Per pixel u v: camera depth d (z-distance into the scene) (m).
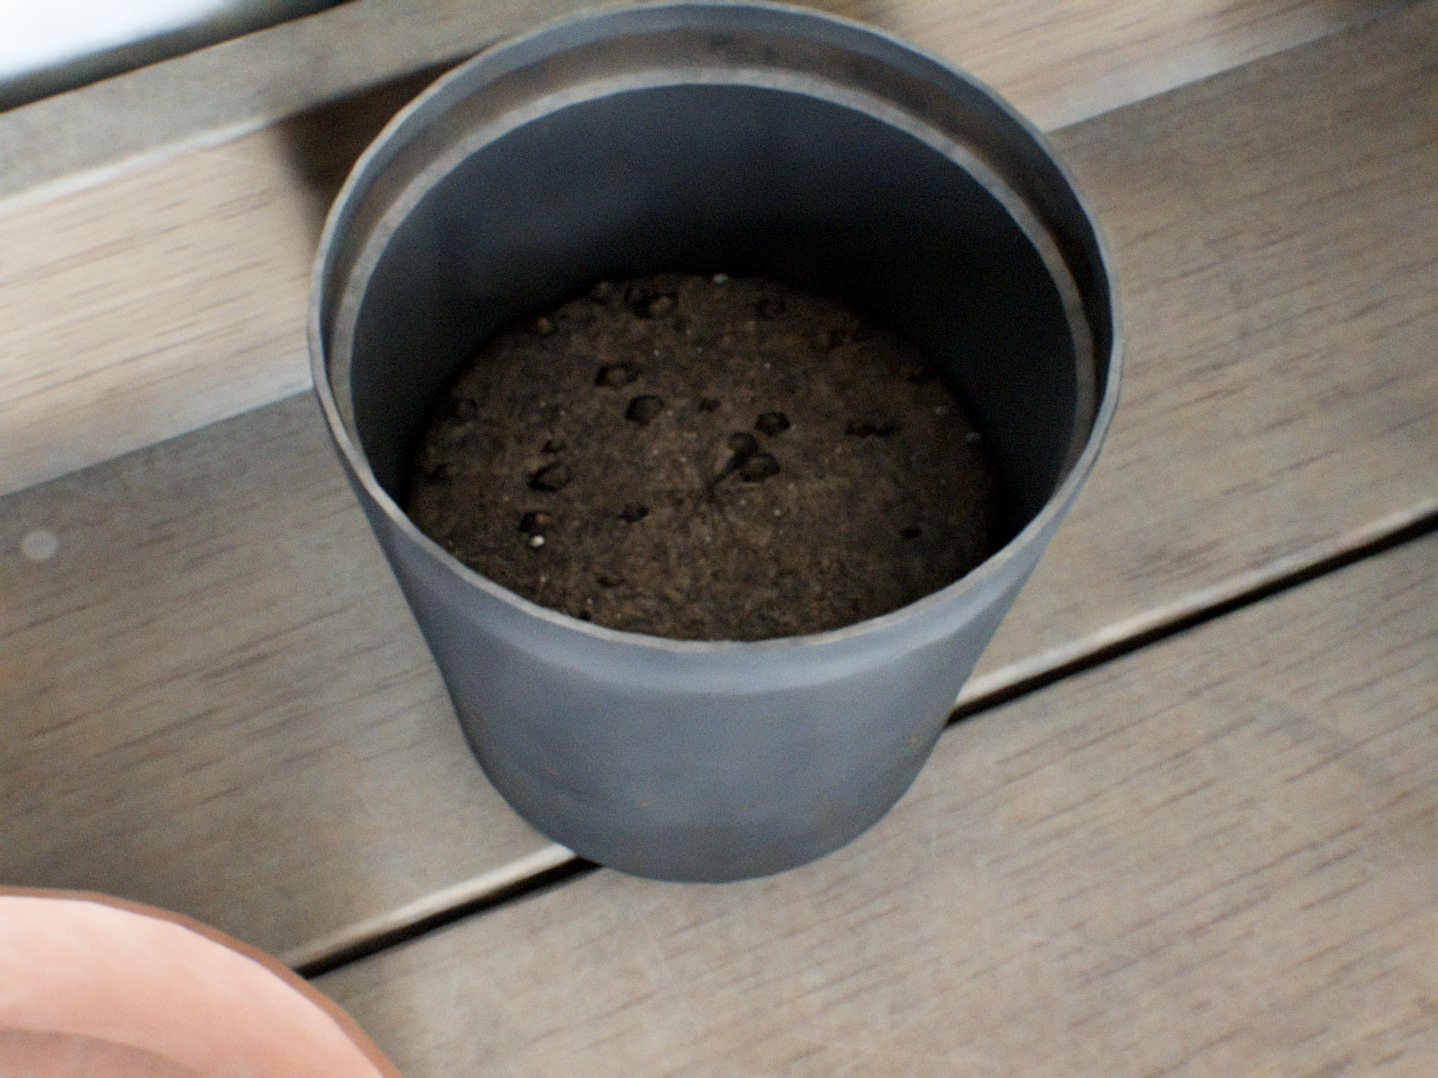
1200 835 0.493
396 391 0.464
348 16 0.487
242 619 0.509
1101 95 0.567
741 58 0.467
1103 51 0.556
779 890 0.486
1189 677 0.509
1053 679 0.515
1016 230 0.455
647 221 0.486
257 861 0.486
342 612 0.511
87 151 0.471
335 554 0.517
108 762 0.494
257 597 0.512
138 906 0.454
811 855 0.483
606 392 0.476
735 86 0.467
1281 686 0.509
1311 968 0.482
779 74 0.467
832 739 0.435
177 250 0.490
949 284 0.476
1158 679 0.509
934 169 0.464
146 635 0.507
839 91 0.466
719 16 0.460
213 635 0.508
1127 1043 0.474
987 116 0.453
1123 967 0.481
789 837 0.472
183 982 0.453
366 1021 0.472
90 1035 0.463
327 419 0.417
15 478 0.517
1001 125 0.451
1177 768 0.500
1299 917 0.486
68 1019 0.462
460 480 0.468
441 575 0.407
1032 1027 0.475
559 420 0.472
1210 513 0.526
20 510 0.519
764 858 0.477
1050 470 0.447
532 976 0.477
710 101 0.469
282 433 0.529
